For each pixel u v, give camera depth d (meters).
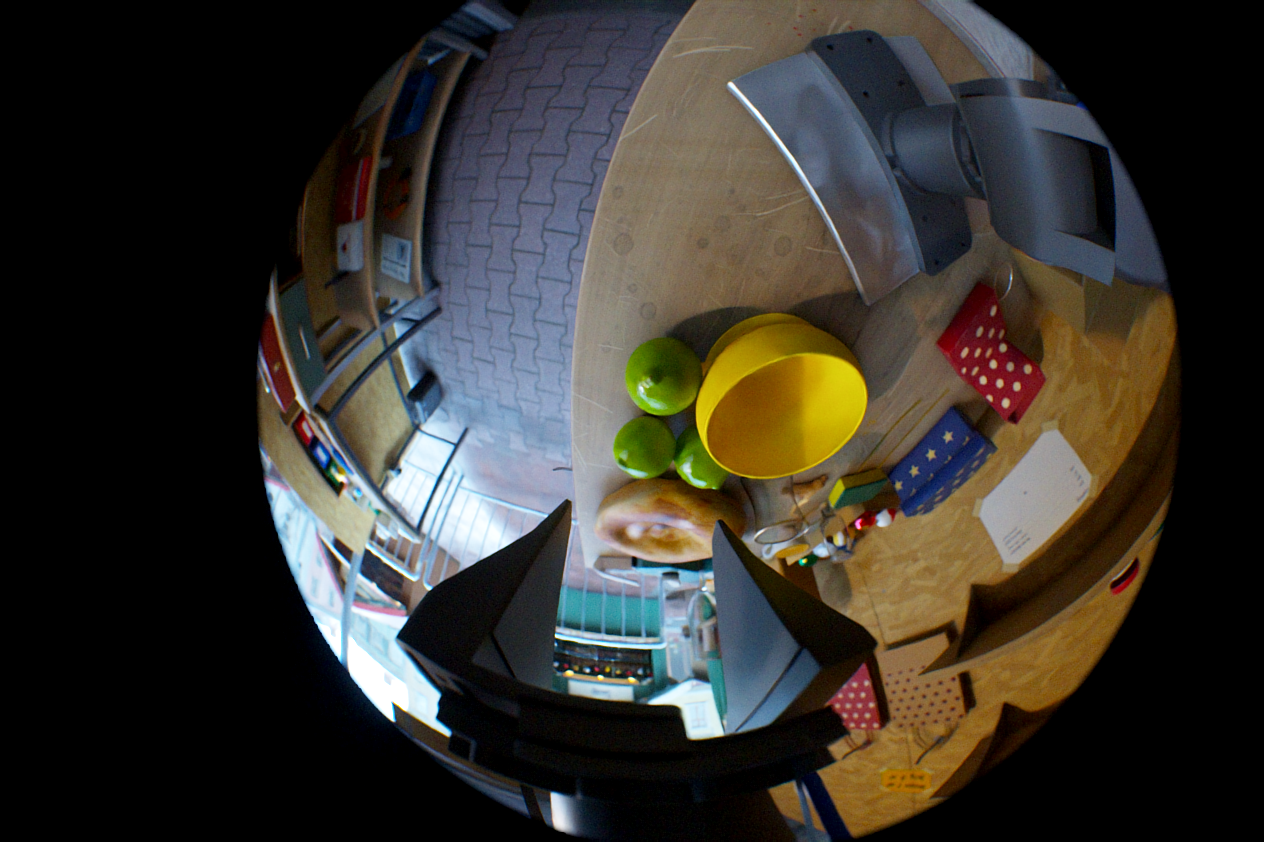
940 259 0.153
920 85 0.066
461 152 0.425
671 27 0.309
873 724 0.201
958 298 0.196
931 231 0.139
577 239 0.828
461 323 0.902
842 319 0.204
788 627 0.051
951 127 0.051
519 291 0.897
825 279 0.181
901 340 0.223
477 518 2.123
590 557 0.480
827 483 0.366
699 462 0.217
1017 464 0.254
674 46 0.066
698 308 0.187
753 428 0.246
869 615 0.430
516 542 0.056
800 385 0.233
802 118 0.101
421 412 0.897
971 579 0.259
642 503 0.274
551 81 0.376
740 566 0.080
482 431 1.334
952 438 0.289
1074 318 0.112
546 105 0.446
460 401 1.167
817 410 0.236
